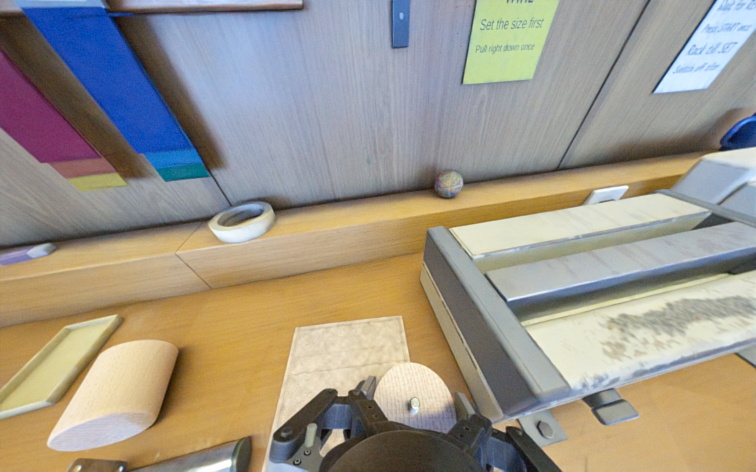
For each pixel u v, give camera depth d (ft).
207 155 1.119
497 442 0.374
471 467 0.183
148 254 1.028
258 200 1.340
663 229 0.914
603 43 1.150
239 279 1.229
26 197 1.079
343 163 1.294
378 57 0.996
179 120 1.000
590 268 0.696
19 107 0.760
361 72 1.020
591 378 0.493
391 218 1.169
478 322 0.613
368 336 0.952
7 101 0.745
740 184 1.045
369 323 1.003
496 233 0.864
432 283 0.971
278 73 0.961
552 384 0.443
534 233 0.850
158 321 1.092
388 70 1.036
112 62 0.736
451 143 1.351
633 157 1.753
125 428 0.684
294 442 0.293
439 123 1.253
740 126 1.522
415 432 0.212
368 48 0.968
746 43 1.311
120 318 1.096
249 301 1.161
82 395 0.639
